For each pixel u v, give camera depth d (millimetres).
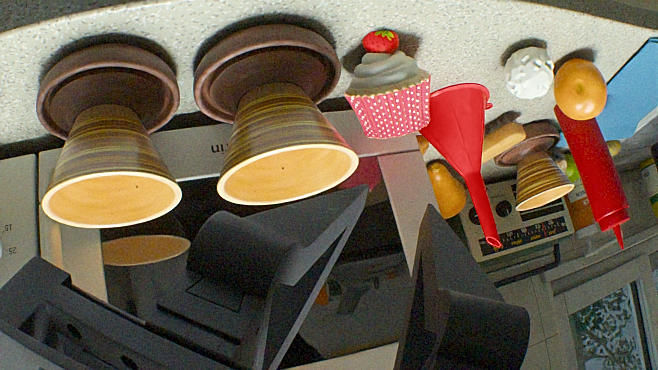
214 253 98
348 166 329
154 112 331
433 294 110
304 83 330
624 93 535
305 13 306
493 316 89
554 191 627
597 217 494
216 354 84
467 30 359
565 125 530
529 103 525
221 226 101
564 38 389
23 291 86
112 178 327
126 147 267
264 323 102
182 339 86
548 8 340
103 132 269
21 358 75
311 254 119
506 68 399
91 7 251
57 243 291
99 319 86
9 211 330
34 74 283
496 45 388
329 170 348
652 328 1025
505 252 753
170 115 343
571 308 992
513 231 767
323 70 335
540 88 389
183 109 386
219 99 337
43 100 278
